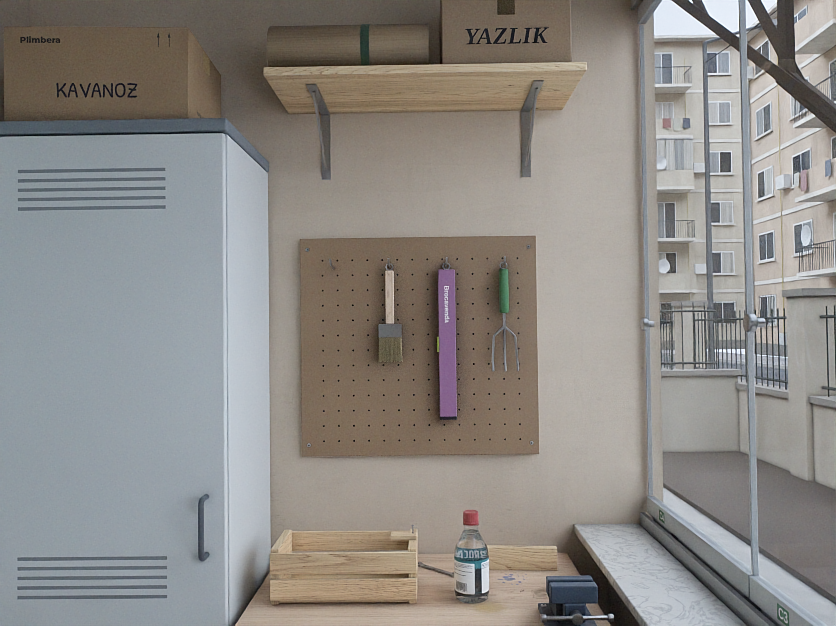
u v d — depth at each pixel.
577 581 1.402
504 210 1.918
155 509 1.493
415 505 1.903
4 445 1.501
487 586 1.556
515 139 1.922
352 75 1.639
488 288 1.896
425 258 1.900
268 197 1.927
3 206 1.512
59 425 1.500
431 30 1.932
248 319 1.689
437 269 1.899
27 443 1.500
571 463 1.900
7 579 1.494
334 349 1.898
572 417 1.903
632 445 1.900
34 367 1.504
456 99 1.821
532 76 1.660
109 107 1.567
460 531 1.900
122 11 1.944
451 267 1.899
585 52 1.925
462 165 1.923
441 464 1.905
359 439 1.891
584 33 1.927
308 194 1.926
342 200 1.925
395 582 1.538
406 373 1.894
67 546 1.494
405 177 1.924
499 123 1.924
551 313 1.910
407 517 1.903
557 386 1.906
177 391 1.499
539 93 1.782
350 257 1.903
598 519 1.896
